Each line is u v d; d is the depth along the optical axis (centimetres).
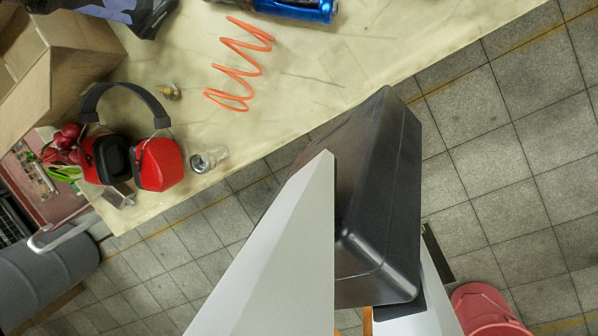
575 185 121.8
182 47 44.9
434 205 138.4
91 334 241.7
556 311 143.0
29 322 183.9
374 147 8.1
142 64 47.4
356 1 37.7
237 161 49.6
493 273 143.5
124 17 38.1
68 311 237.7
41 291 162.3
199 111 48.0
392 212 7.1
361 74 40.6
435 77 119.8
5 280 147.3
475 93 118.5
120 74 48.9
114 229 62.0
